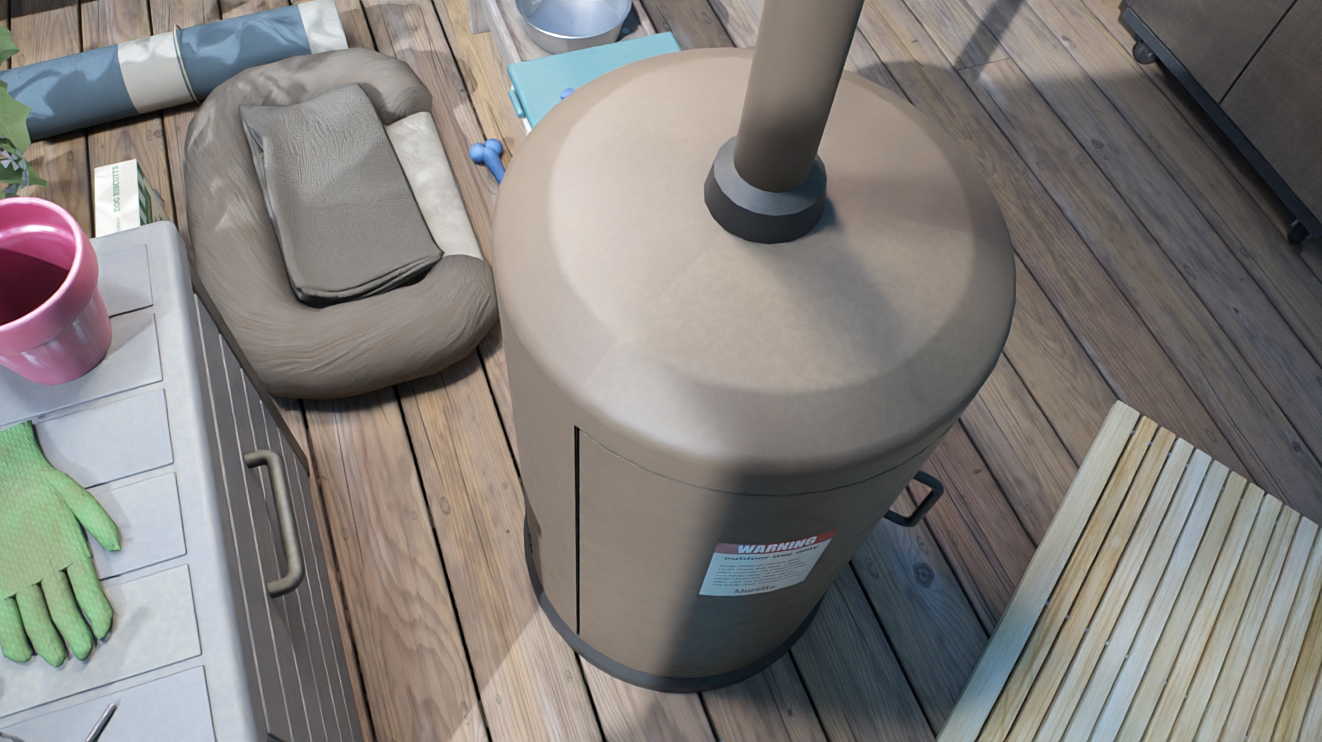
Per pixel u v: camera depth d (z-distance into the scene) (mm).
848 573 1391
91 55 1666
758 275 705
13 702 684
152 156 1715
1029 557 1424
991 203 797
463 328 1433
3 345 719
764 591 929
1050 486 1488
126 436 803
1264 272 1754
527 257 726
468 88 1858
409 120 1714
